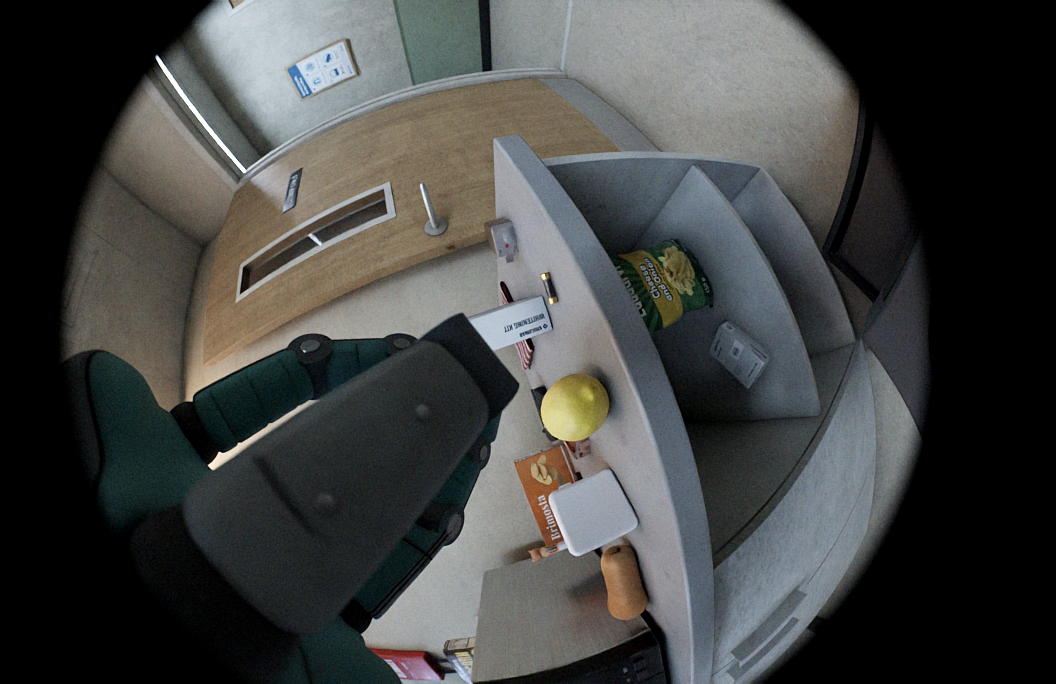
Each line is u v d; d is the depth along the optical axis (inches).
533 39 37.72
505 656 7.13
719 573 4.81
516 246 12.94
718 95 14.88
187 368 27.48
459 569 20.76
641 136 30.78
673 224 17.74
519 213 10.62
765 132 12.31
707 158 12.48
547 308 11.90
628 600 7.05
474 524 22.53
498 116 31.12
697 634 3.17
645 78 23.14
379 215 34.06
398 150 29.18
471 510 23.02
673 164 12.65
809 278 12.66
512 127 30.17
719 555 5.45
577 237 7.79
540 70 37.69
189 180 21.23
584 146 29.14
